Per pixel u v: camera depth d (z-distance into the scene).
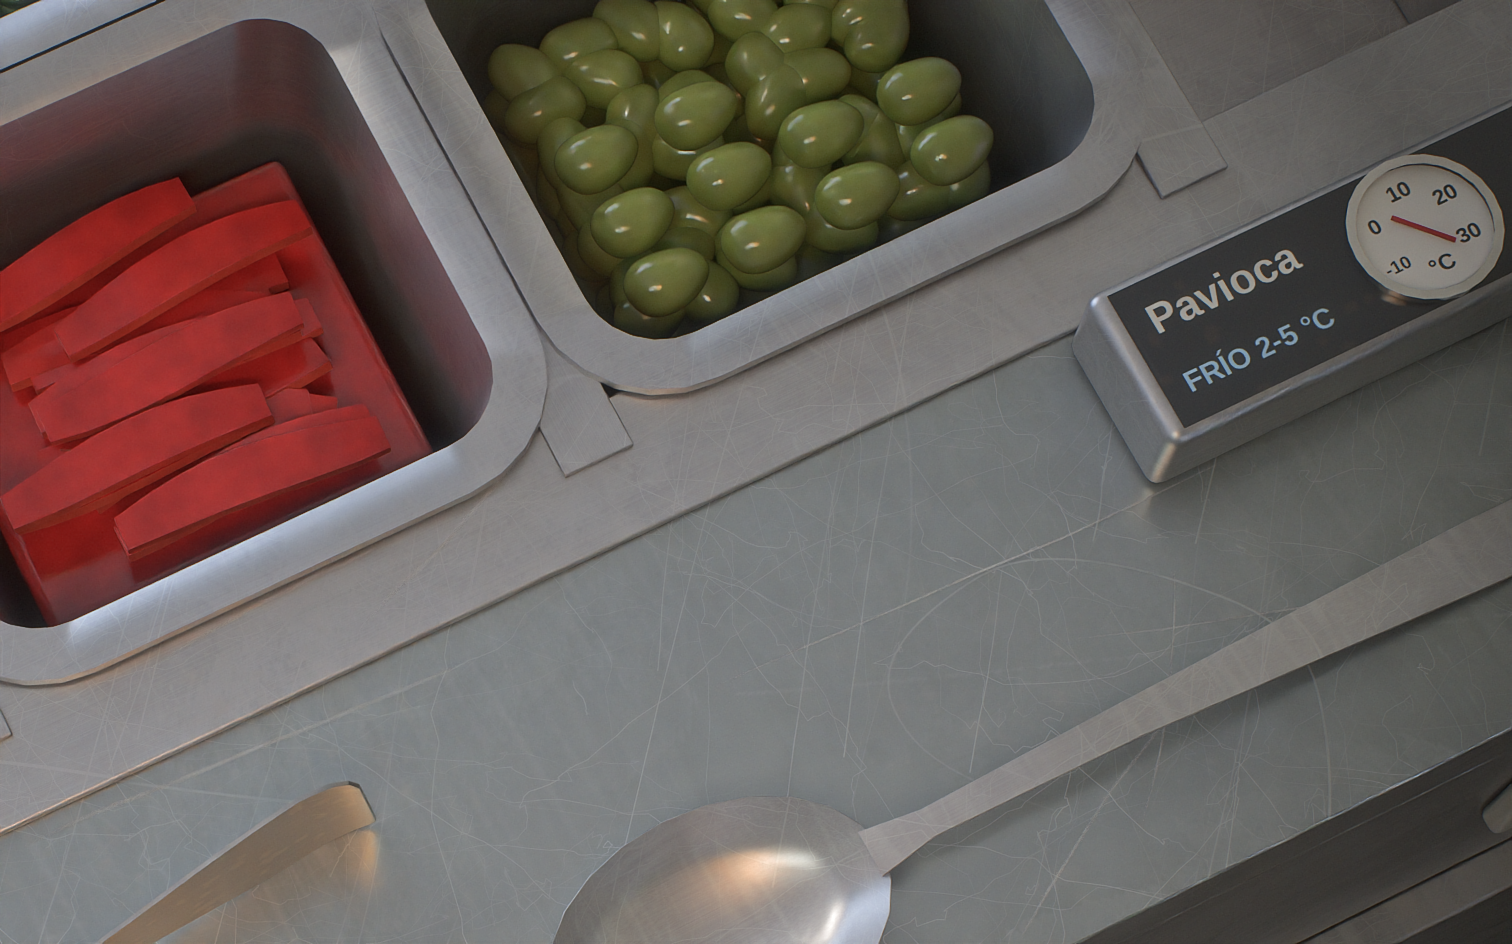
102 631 0.880
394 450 0.948
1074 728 0.861
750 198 0.943
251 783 0.879
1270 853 0.882
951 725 0.882
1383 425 0.903
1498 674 0.885
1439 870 1.136
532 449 0.899
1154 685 0.865
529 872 0.872
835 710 0.883
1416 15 1.134
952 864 0.872
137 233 0.943
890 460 0.901
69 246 0.942
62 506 0.918
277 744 0.881
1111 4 0.930
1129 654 0.887
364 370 0.954
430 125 0.919
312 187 0.990
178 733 0.879
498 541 0.892
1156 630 0.888
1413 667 0.885
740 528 0.896
